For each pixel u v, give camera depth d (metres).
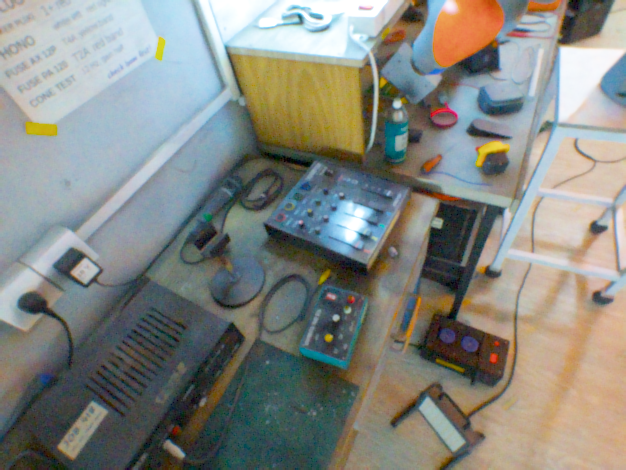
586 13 2.480
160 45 0.737
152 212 0.841
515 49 1.237
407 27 1.450
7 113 0.543
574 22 2.511
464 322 1.487
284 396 0.641
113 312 0.806
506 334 1.434
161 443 0.581
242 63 0.907
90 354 0.656
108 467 0.536
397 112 0.853
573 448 1.180
